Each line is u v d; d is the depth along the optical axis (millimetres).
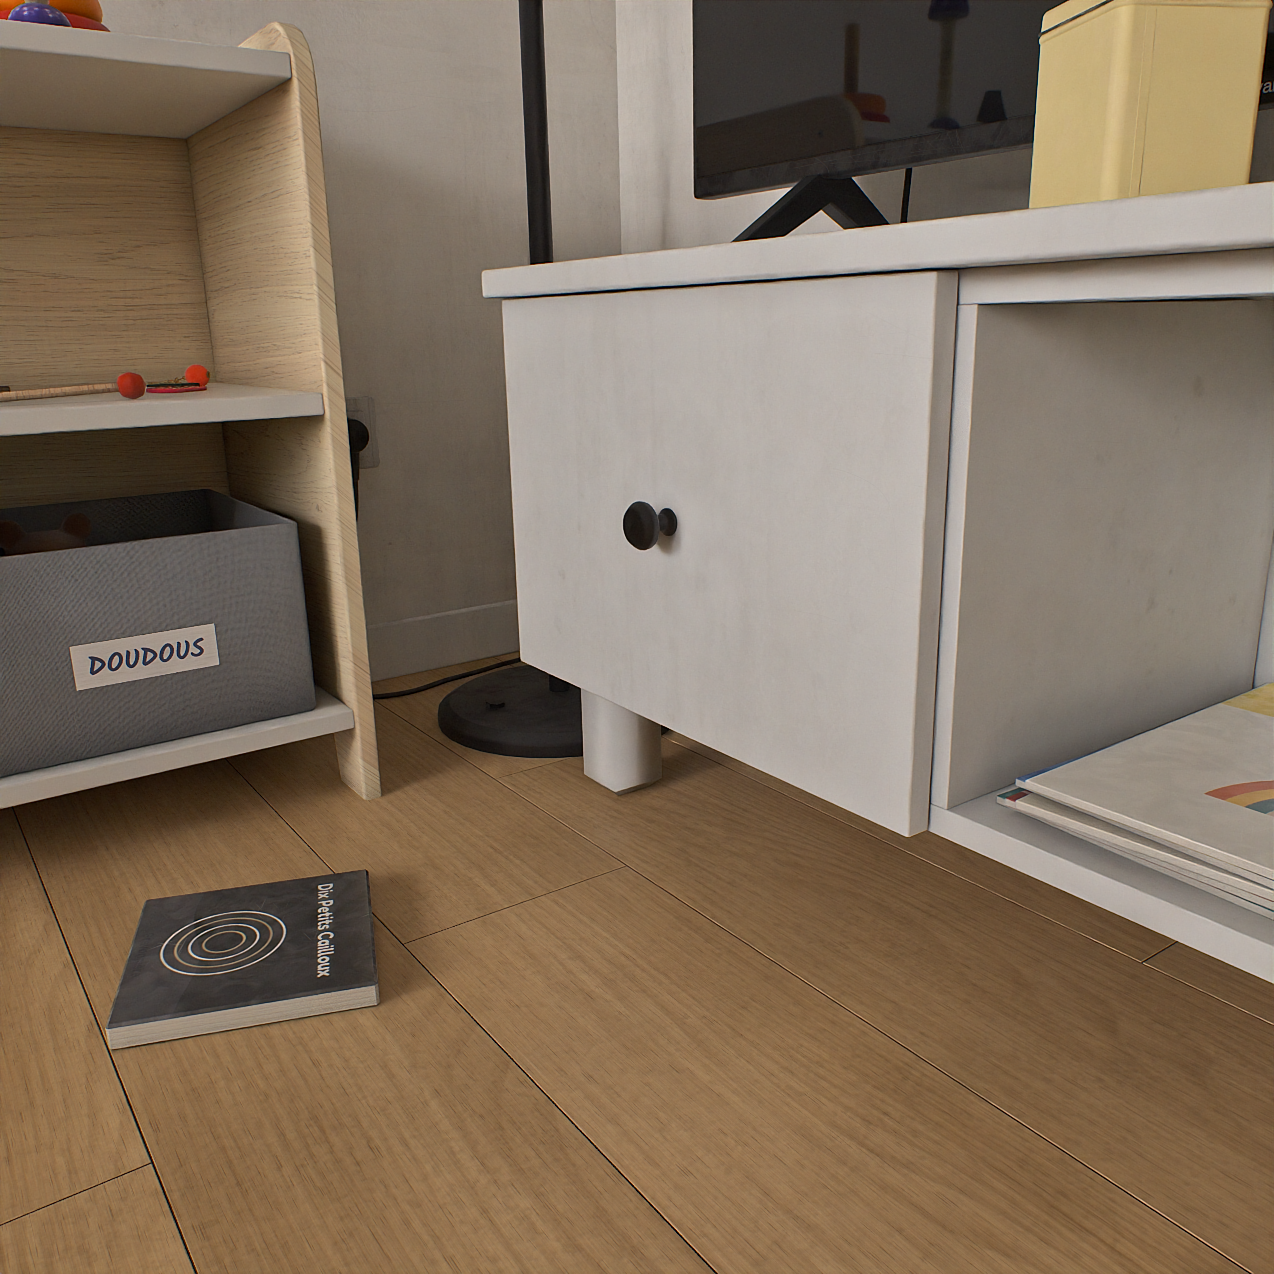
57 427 806
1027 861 600
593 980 725
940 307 565
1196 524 734
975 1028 667
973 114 722
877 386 602
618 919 798
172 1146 585
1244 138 516
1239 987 701
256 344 1033
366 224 1240
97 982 736
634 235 1408
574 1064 643
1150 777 619
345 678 992
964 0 712
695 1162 565
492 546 1419
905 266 559
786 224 831
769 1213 532
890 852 889
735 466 711
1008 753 665
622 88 1376
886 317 589
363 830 951
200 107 948
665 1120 596
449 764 1090
